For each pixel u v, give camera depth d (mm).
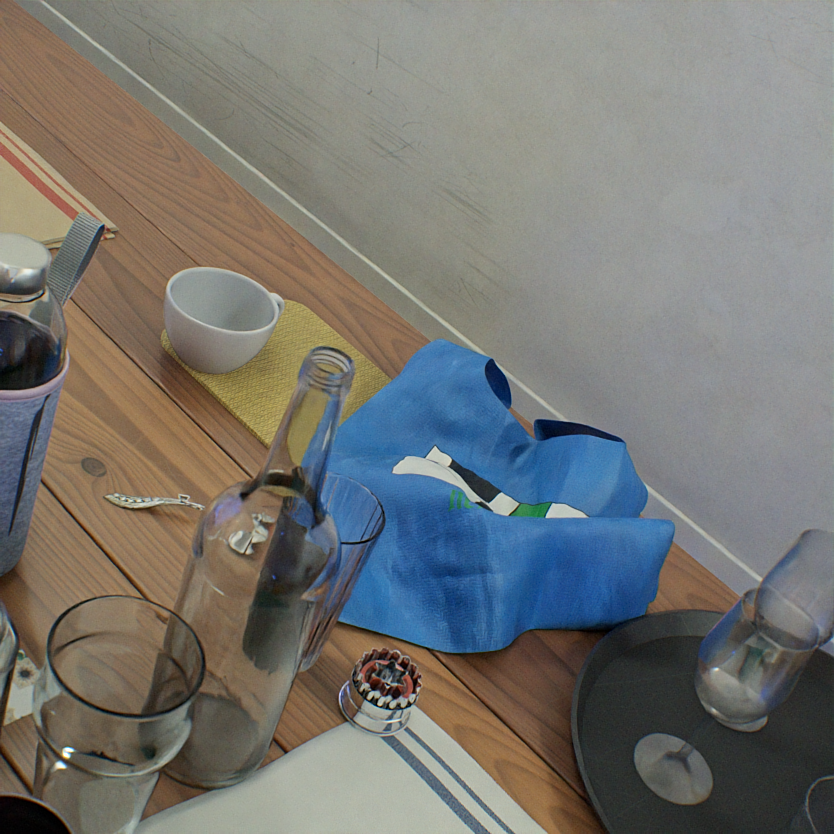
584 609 1010
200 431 1076
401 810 827
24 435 781
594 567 998
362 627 947
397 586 992
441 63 2495
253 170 2914
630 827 872
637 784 907
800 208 2070
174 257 1284
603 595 1007
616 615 1022
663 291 2285
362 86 2647
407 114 2584
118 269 1232
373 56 2607
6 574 876
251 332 1098
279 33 2771
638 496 1141
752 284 2163
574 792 889
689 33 2125
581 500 1087
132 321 1170
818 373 2120
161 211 1349
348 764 843
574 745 896
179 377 1126
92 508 958
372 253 2744
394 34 2556
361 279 2765
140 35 3091
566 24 2283
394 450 1134
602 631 1040
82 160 1385
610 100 2261
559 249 2416
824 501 2168
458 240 2576
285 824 788
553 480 1113
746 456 2251
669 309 2286
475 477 1140
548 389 2514
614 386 2407
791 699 1040
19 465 795
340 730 865
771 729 1002
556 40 2305
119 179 1375
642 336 2338
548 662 989
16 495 812
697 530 2343
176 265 1273
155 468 1019
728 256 2181
